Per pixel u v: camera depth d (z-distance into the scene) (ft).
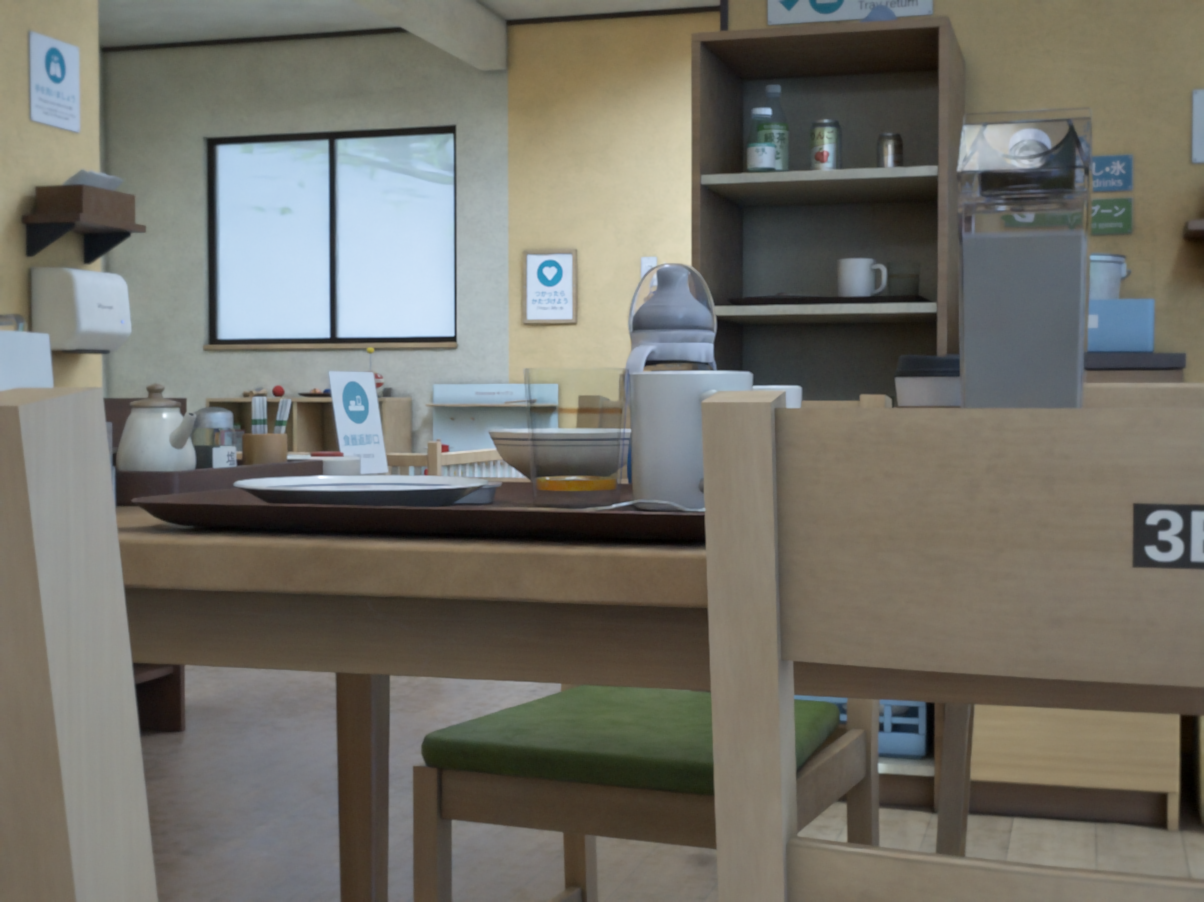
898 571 2.293
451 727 5.856
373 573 2.961
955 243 11.073
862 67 11.705
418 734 13.043
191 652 3.228
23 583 1.473
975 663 2.271
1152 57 11.458
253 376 26.183
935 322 11.868
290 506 3.122
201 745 12.637
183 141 26.392
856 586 2.325
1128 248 11.543
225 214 26.482
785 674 2.430
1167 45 11.428
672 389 3.433
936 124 11.820
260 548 3.022
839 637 2.350
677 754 5.410
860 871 2.398
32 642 1.482
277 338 26.226
